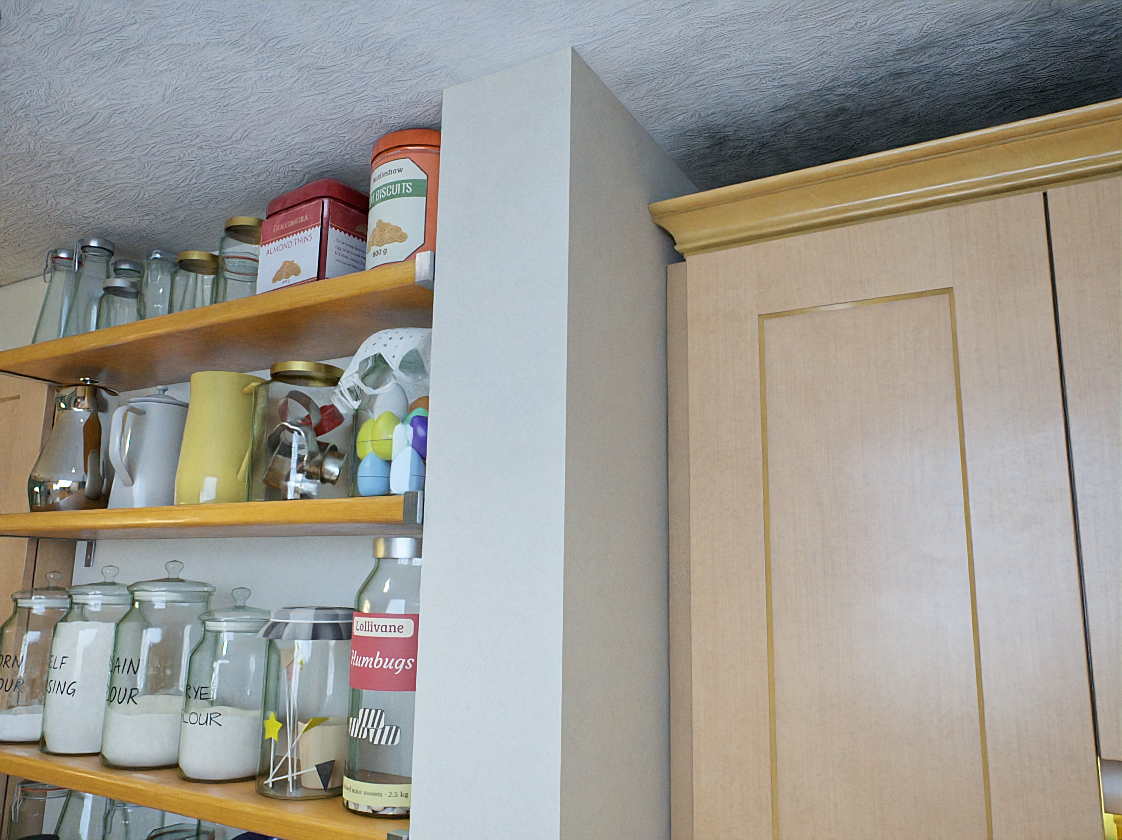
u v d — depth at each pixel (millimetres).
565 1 864
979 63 953
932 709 868
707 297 1064
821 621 937
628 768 920
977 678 852
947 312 925
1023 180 906
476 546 887
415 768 879
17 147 1180
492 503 886
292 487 1147
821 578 945
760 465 994
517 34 917
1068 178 890
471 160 981
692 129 1102
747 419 1011
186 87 1028
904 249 953
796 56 947
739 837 936
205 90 1034
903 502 915
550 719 811
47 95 1051
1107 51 928
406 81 1008
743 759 948
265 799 1007
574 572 850
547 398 874
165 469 1313
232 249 1521
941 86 998
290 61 973
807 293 1000
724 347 1042
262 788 1060
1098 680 797
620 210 1016
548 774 802
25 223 1436
